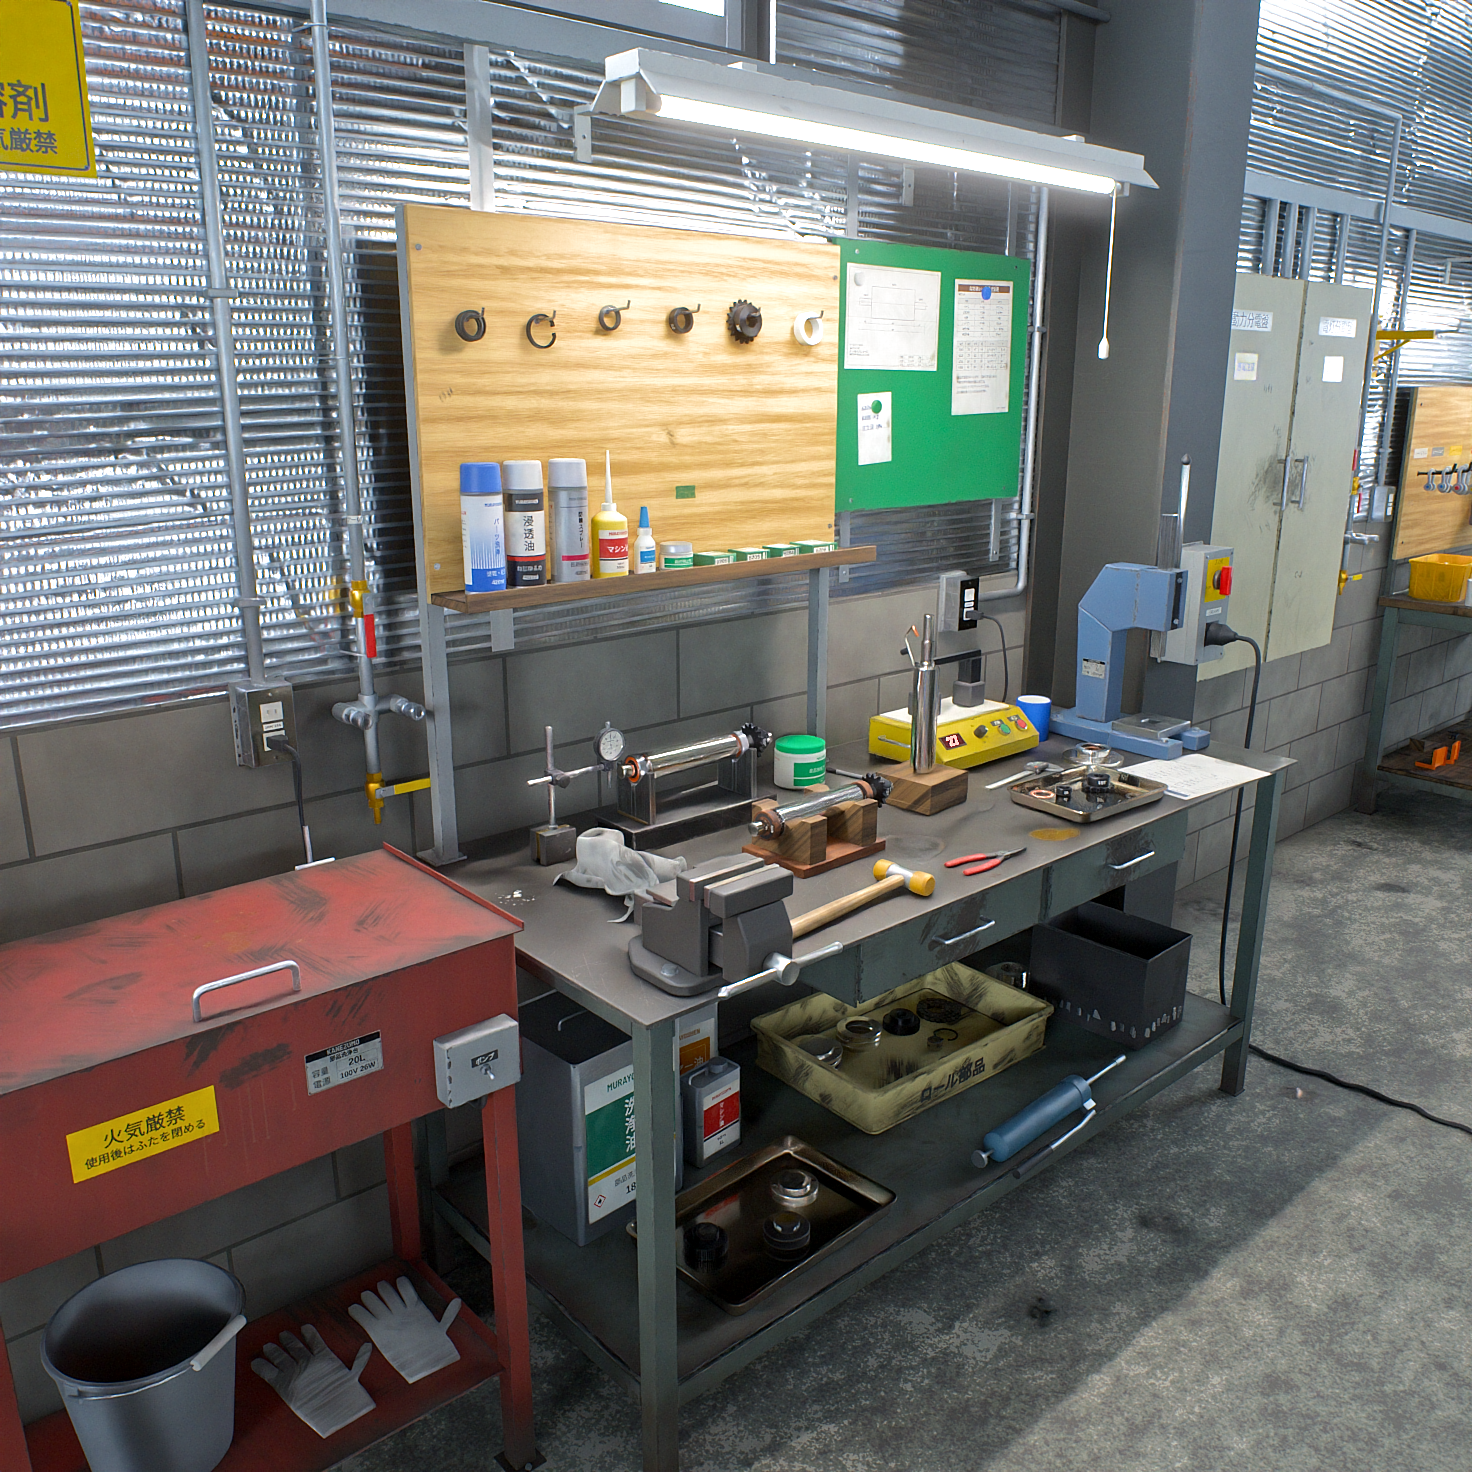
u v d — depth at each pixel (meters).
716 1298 2.077
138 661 1.934
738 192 2.502
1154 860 2.569
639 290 2.254
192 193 1.847
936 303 2.916
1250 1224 2.615
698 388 2.386
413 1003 1.688
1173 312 2.952
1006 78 2.945
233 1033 1.526
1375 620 4.987
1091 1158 2.843
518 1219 1.904
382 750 2.240
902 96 2.703
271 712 2.031
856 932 1.979
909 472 2.974
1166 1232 2.592
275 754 2.051
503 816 2.440
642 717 2.617
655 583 2.259
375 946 1.720
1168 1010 2.955
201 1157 1.531
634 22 2.339
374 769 2.175
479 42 2.067
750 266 2.407
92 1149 1.439
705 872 1.760
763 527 2.567
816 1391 2.181
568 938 1.954
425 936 1.752
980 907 2.192
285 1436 1.834
